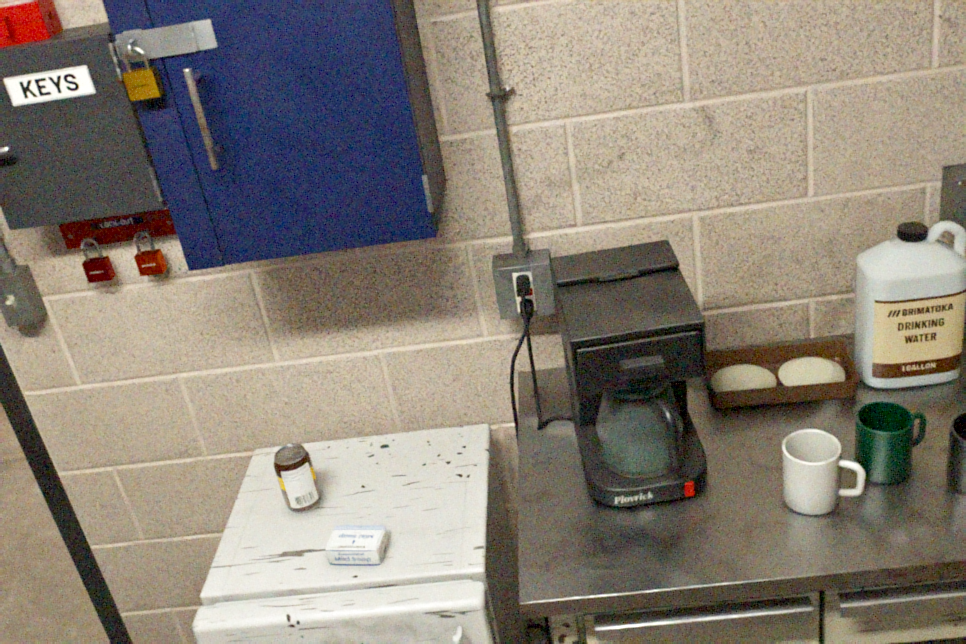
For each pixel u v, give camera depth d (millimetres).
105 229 1803
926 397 1638
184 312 1885
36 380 1969
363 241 1537
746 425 1649
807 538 1400
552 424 1737
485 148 1713
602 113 1680
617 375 1404
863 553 1358
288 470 1703
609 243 1789
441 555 1605
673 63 1633
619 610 1432
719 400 1686
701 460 1526
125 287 1867
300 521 1737
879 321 1613
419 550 1624
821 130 1679
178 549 2164
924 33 1597
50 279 1860
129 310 1887
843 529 1404
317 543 1678
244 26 1387
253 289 1858
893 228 1758
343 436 2007
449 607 1517
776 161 1707
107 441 2033
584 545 1460
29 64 1558
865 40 1606
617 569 1407
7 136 1615
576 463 1632
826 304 1833
